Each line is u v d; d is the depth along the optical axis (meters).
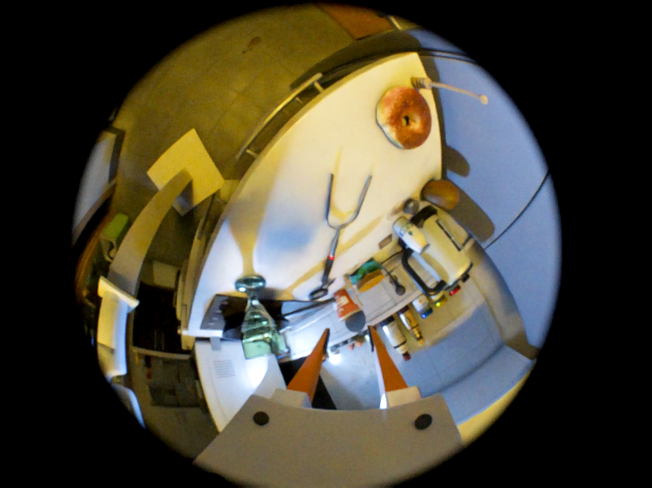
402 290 0.451
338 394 0.561
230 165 0.721
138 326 0.545
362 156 0.161
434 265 0.305
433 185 0.229
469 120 0.082
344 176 0.177
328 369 0.663
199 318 0.304
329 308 0.650
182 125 0.364
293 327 0.749
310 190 0.176
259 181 0.140
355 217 0.235
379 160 0.173
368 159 0.167
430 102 0.098
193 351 0.432
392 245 0.422
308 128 0.115
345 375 0.592
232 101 0.421
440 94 0.088
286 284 0.335
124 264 0.146
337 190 0.192
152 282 0.950
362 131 0.132
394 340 0.454
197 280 0.231
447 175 0.275
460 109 0.080
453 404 0.138
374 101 0.101
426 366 0.376
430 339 0.418
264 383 0.511
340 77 0.170
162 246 0.808
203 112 0.384
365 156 0.162
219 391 0.331
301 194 0.176
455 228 0.391
